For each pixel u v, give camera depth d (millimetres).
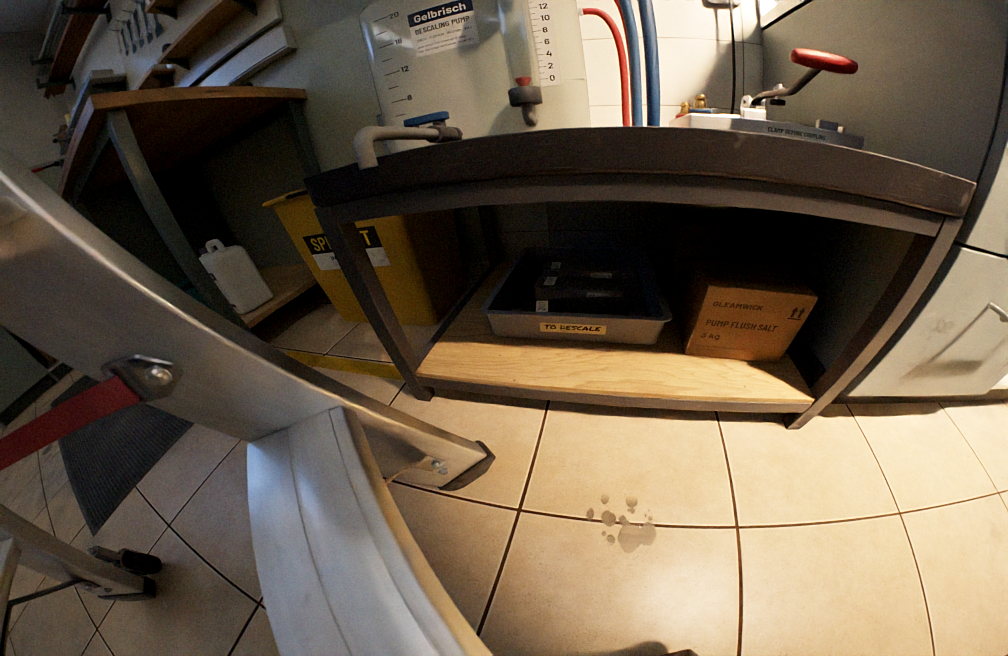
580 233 828
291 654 63
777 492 304
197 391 146
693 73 437
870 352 245
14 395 555
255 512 133
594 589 253
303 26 463
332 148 778
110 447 458
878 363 252
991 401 237
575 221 805
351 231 337
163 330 119
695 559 259
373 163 208
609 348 501
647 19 174
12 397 542
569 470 410
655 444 424
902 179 121
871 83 155
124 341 106
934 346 201
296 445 181
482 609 244
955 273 142
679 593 226
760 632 153
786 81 319
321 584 99
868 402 371
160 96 294
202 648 141
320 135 747
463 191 259
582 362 479
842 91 210
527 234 872
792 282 345
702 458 385
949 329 178
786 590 186
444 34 232
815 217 373
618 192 226
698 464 378
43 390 737
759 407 366
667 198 218
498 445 466
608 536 311
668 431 440
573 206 774
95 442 469
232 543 304
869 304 272
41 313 68
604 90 527
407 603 94
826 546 212
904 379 249
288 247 1144
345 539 123
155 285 113
